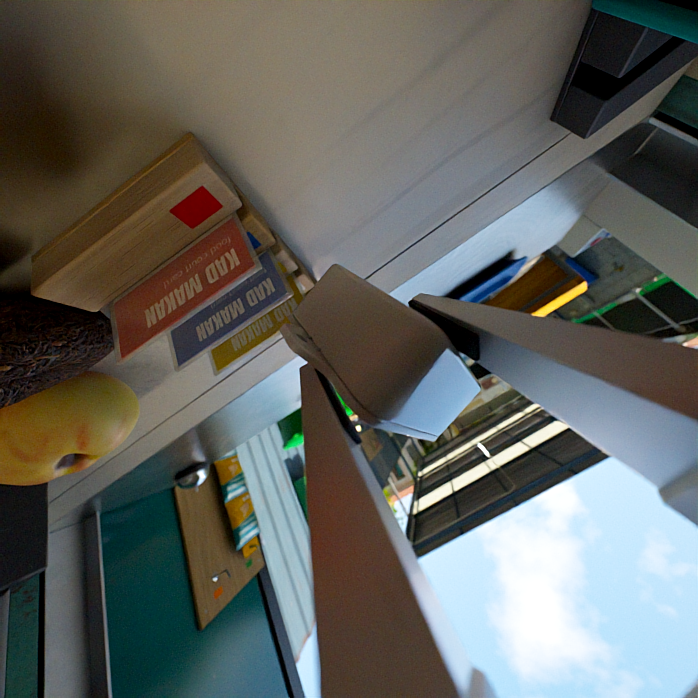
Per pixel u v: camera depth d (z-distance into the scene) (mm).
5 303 102
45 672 406
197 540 773
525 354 53
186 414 354
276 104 113
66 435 152
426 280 375
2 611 223
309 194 159
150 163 108
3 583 226
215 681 638
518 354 55
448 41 126
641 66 164
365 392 61
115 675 518
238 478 969
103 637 476
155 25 81
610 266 4515
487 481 4580
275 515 2204
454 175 211
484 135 190
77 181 102
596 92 172
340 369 69
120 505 624
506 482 4162
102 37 78
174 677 584
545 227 440
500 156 220
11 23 70
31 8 69
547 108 199
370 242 231
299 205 162
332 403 65
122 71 85
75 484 372
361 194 180
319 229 188
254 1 87
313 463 51
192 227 115
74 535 544
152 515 724
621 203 448
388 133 151
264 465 2434
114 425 172
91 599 507
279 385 449
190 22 84
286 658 807
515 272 538
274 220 162
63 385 161
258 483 2247
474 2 118
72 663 456
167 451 451
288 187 148
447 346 62
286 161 136
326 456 51
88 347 124
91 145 96
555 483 3378
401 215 221
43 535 259
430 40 122
